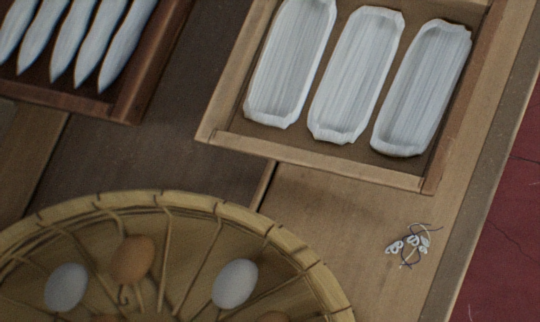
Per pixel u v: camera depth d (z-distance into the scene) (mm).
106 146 713
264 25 705
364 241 698
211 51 727
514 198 1402
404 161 698
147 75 686
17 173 708
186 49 728
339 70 712
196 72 724
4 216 702
